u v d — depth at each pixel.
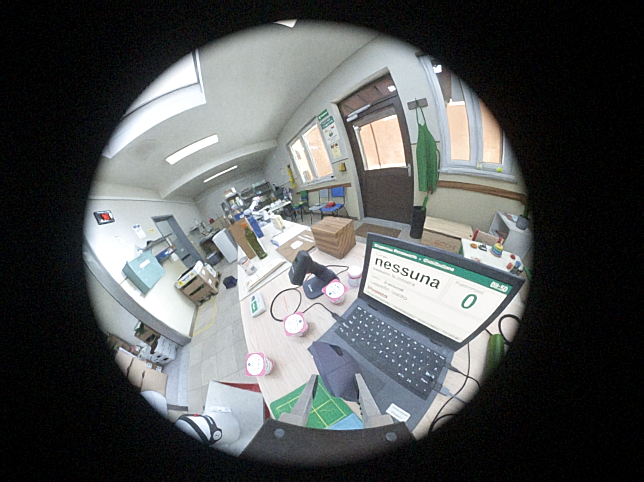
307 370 0.196
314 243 0.698
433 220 0.976
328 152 1.984
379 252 0.228
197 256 2.664
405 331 0.185
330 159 2.068
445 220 0.874
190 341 0.895
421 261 0.153
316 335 0.278
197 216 3.688
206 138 1.228
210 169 2.204
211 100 0.564
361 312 0.282
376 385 0.115
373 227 1.953
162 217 1.510
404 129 0.822
